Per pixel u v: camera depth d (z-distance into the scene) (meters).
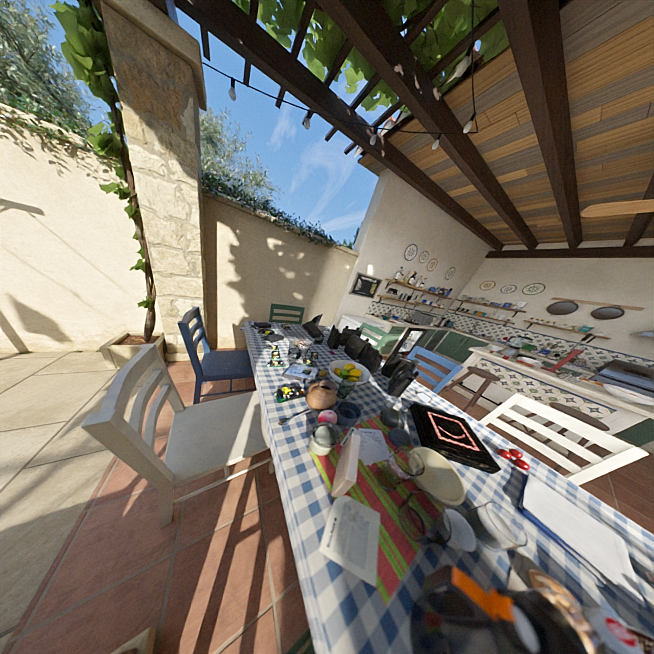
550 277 3.079
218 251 1.551
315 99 1.179
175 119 0.923
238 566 0.628
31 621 0.469
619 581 0.372
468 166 1.514
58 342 1.411
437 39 0.912
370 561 0.327
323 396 0.657
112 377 1.317
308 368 0.926
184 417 0.765
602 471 0.711
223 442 0.700
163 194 1.052
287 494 0.417
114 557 0.589
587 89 0.960
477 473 0.570
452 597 0.241
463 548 0.350
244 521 0.741
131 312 1.517
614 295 2.568
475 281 4.008
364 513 0.396
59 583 0.526
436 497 0.414
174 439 0.668
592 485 1.374
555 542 0.429
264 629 0.530
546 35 0.759
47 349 1.405
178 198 1.090
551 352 3.046
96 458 0.831
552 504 0.508
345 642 0.246
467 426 0.727
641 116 1.039
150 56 0.799
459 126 1.274
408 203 2.158
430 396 0.990
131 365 0.474
